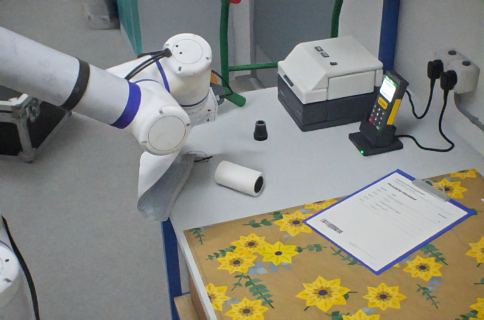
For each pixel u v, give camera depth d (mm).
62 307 2576
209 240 1538
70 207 3076
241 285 1420
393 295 1386
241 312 1358
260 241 1531
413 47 2044
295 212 1613
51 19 4854
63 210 3059
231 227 1573
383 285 1410
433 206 1612
